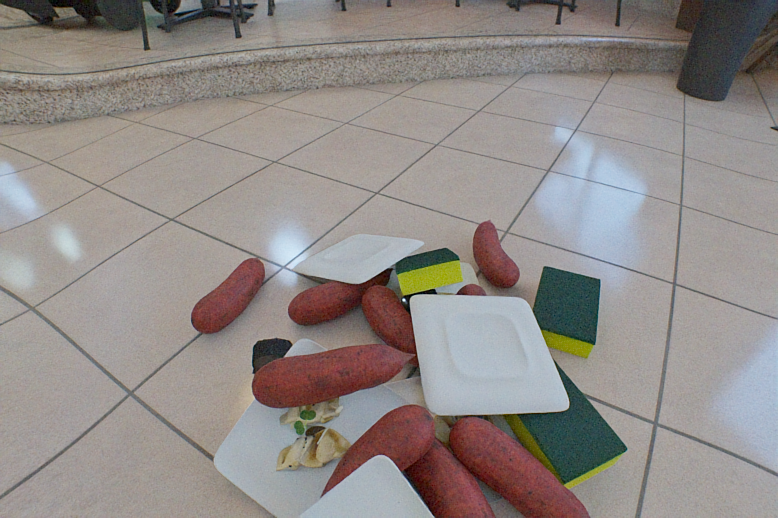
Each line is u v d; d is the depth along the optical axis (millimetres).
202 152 1120
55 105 1318
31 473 463
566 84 1616
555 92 1533
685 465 473
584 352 596
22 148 1177
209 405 538
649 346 618
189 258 771
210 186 977
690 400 543
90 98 1336
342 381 443
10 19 2747
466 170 1049
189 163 1070
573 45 1669
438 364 491
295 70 1481
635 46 1731
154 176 1018
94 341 613
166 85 1391
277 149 1135
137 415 521
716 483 456
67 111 1337
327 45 1479
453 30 1706
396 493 392
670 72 1873
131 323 645
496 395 475
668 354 606
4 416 516
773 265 769
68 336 619
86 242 809
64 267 748
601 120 1325
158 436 501
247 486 445
